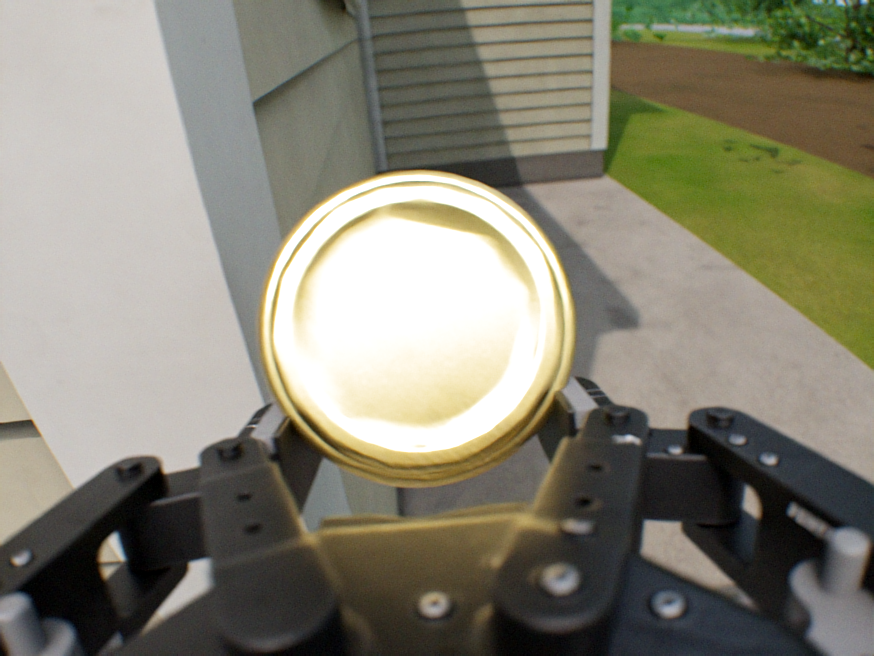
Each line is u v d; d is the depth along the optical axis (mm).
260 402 233
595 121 3551
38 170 172
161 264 196
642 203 3245
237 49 251
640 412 101
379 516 79
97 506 81
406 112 3409
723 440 86
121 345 211
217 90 213
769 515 75
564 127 3565
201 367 221
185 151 177
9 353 207
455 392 119
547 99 3457
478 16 3156
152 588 89
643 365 1824
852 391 1583
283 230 360
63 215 182
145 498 90
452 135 3520
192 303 206
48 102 162
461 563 65
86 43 155
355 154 1397
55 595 67
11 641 56
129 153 174
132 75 162
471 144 3555
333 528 76
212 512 69
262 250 264
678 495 95
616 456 76
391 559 67
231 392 229
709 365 1786
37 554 68
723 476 91
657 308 2144
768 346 1845
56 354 210
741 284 2258
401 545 70
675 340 1936
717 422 93
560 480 71
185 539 95
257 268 250
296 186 434
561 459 76
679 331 1985
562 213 3187
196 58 189
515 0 3124
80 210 182
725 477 91
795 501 69
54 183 176
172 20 166
